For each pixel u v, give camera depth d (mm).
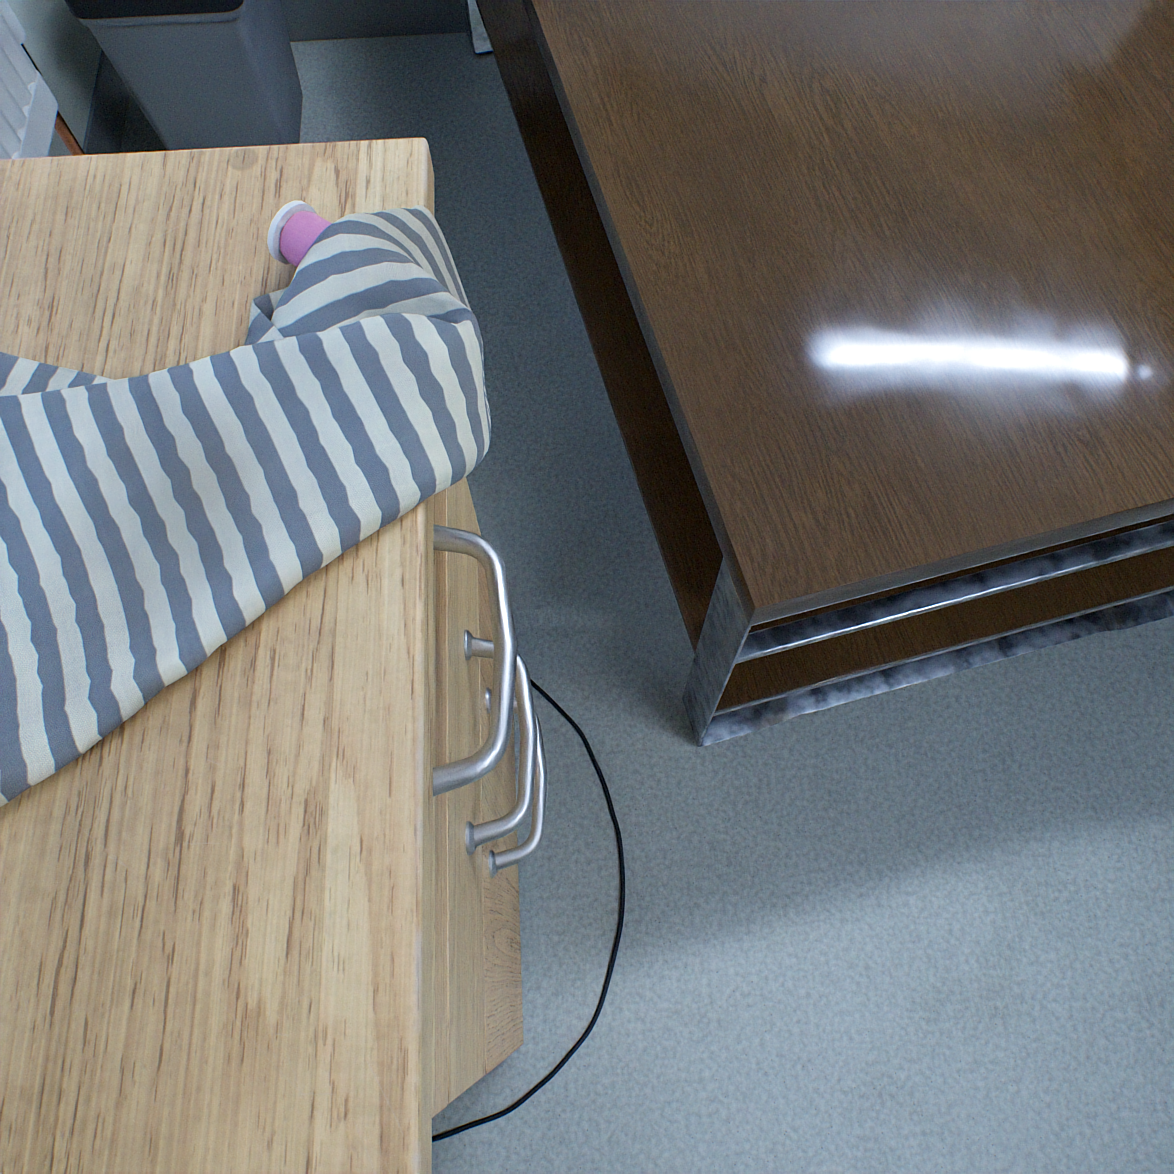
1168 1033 975
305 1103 295
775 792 1073
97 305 412
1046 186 831
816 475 725
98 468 368
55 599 359
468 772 442
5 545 366
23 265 421
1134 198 825
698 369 762
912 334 773
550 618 1155
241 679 347
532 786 614
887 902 1027
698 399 752
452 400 375
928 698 1112
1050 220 817
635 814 1065
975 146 850
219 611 345
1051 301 784
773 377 759
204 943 313
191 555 358
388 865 322
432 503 396
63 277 418
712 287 793
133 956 312
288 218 399
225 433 366
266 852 324
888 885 1033
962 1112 950
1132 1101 952
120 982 309
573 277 1149
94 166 443
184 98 1253
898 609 812
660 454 1055
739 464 729
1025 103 869
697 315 783
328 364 365
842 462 729
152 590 356
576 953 1010
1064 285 790
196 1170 288
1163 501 716
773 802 1068
